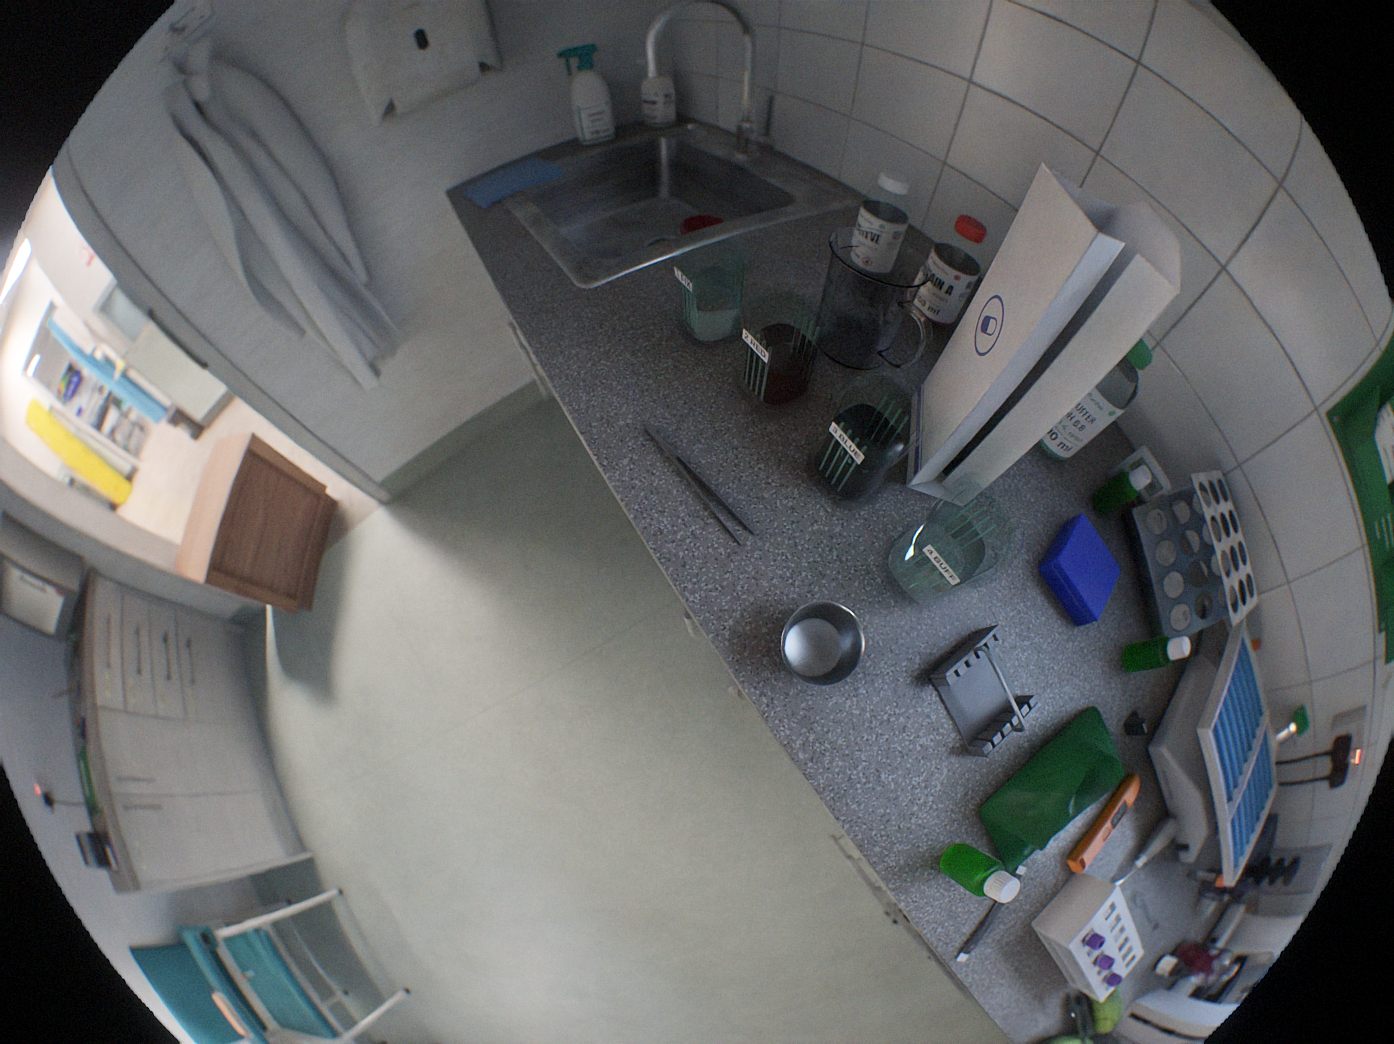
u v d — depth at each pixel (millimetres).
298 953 565
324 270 575
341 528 1372
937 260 366
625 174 754
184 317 399
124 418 1903
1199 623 232
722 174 667
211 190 235
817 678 303
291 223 442
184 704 664
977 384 242
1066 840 222
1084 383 180
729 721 1116
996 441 277
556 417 1496
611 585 1270
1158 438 334
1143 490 314
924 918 218
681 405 403
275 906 633
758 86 551
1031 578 327
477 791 1032
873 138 471
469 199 637
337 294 630
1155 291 104
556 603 1253
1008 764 266
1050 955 163
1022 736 274
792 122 571
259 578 985
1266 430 159
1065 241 128
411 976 689
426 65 348
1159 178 151
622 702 1144
